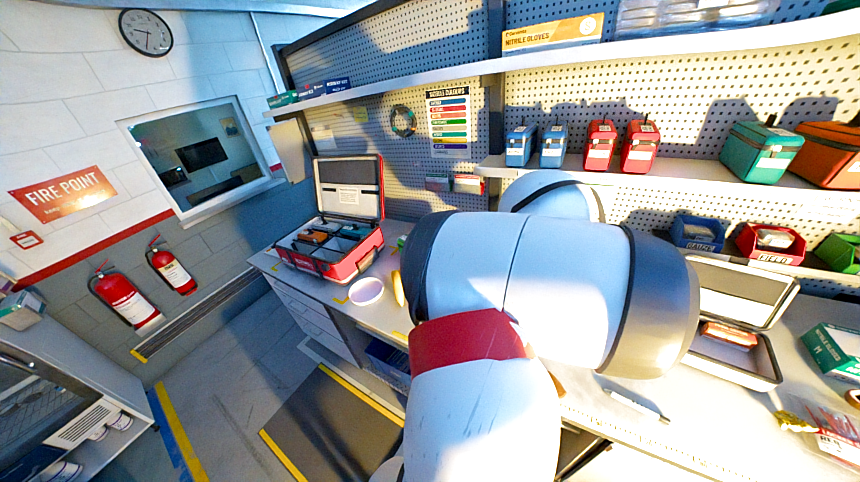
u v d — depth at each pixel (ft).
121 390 4.326
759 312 1.782
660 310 0.377
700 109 2.002
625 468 1.967
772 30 1.175
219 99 6.082
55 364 3.232
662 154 2.347
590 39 1.714
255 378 5.561
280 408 4.880
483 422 0.366
